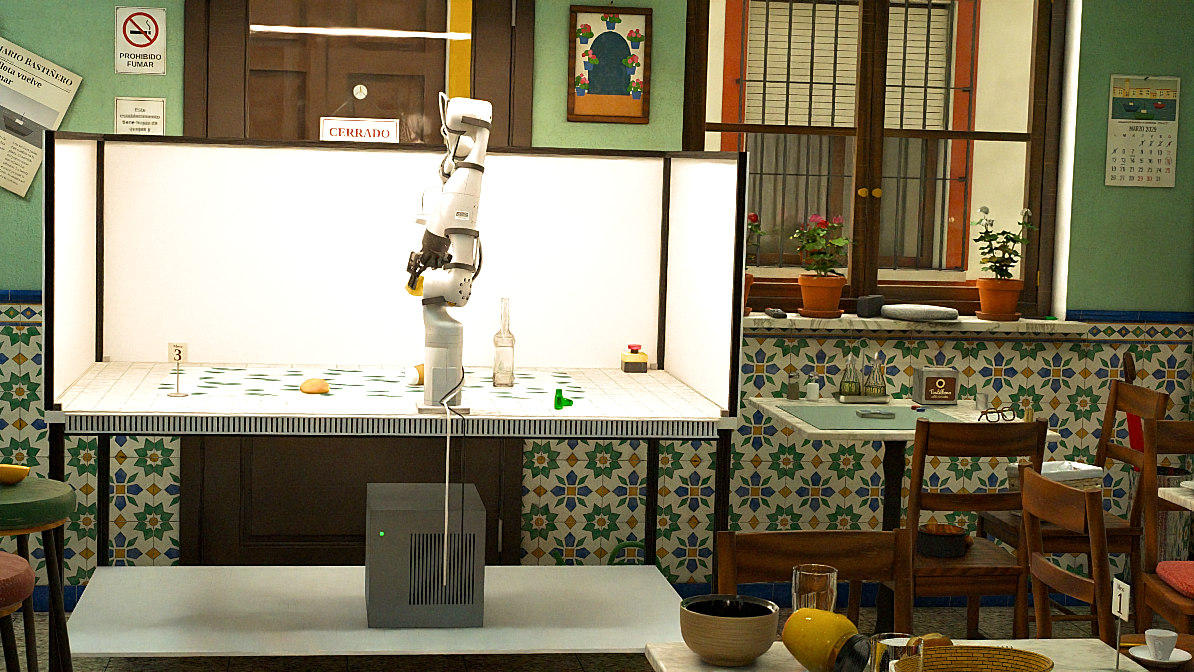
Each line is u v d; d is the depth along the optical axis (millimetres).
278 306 5446
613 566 5606
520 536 5956
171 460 5789
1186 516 6051
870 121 6134
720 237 4848
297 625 4803
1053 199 6245
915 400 5618
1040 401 6180
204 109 5701
